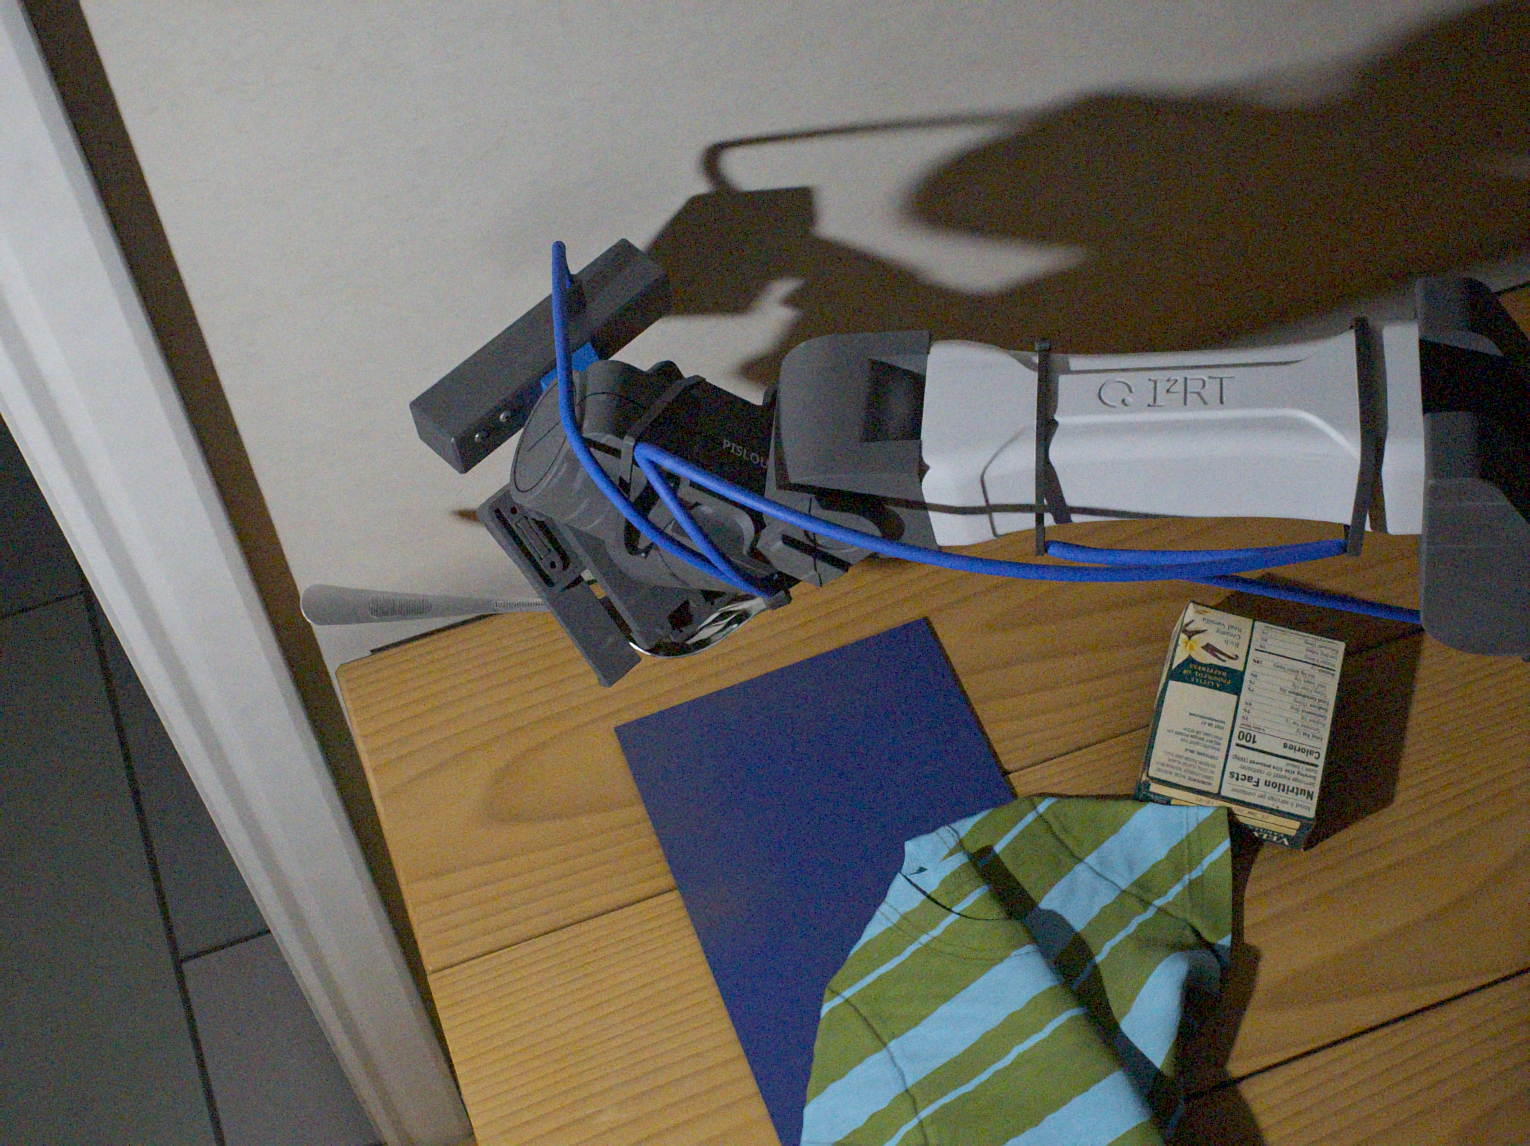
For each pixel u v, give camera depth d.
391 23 0.880
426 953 1.124
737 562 0.905
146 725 2.070
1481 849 1.146
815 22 0.964
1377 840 1.149
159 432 0.995
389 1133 1.809
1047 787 1.166
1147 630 1.214
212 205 0.925
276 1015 1.923
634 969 1.117
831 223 1.080
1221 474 0.824
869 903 1.131
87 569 1.092
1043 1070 1.051
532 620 1.222
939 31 0.996
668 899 1.136
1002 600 1.225
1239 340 1.304
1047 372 0.842
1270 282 1.264
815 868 1.141
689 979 1.114
